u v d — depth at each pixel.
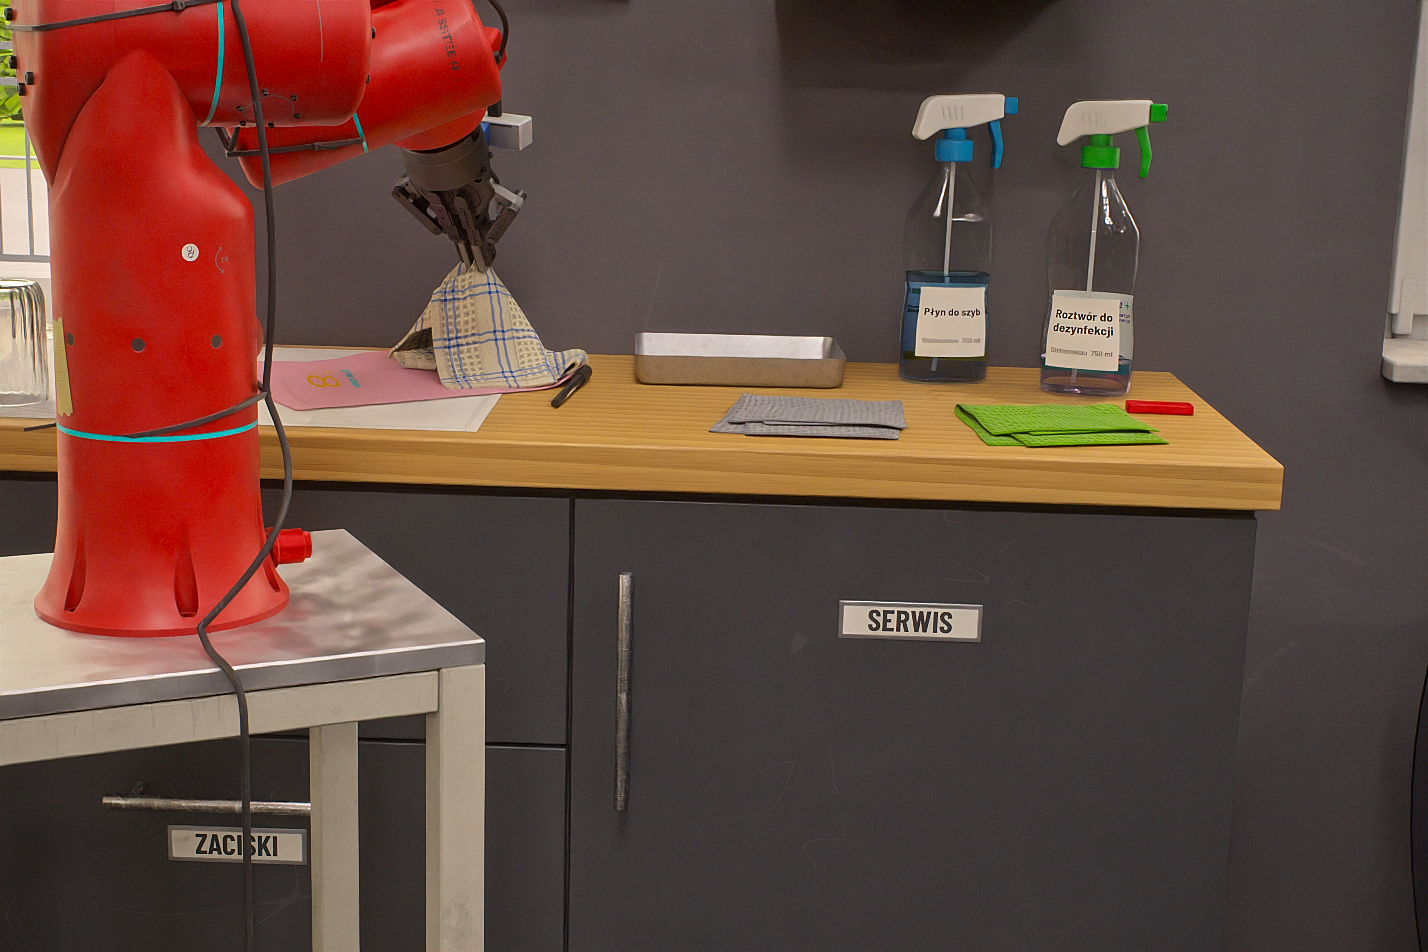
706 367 1.934
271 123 1.294
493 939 1.770
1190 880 1.748
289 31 1.247
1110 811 1.736
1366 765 2.196
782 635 1.708
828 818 1.742
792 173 2.075
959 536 1.688
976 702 1.718
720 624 1.707
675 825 1.745
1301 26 2.035
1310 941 2.240
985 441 1.713
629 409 1.817
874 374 2.039
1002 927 1.760
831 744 1.728
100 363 1.251
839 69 2.052
